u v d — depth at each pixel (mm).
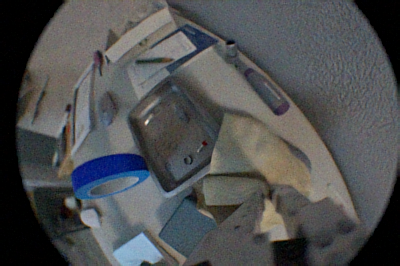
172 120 198
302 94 186
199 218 135
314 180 133
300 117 160
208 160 169
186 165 176
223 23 239
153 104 213
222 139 149
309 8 69
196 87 208
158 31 259
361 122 88
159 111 205
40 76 203
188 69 223
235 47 170
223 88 197
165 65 226
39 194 436
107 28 330
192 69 221
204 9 245
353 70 70
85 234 982
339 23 52
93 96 298
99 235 179
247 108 181
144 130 206
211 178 150
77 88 371
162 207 171
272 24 137
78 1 133
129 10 325
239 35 230
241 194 109
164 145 191
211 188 141
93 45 345
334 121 141
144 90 224
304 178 110
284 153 121
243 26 196
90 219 167
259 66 255
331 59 92
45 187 579
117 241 168
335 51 80
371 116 69
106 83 291
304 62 138
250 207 66
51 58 209
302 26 97
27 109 201
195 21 344
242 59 204
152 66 235
